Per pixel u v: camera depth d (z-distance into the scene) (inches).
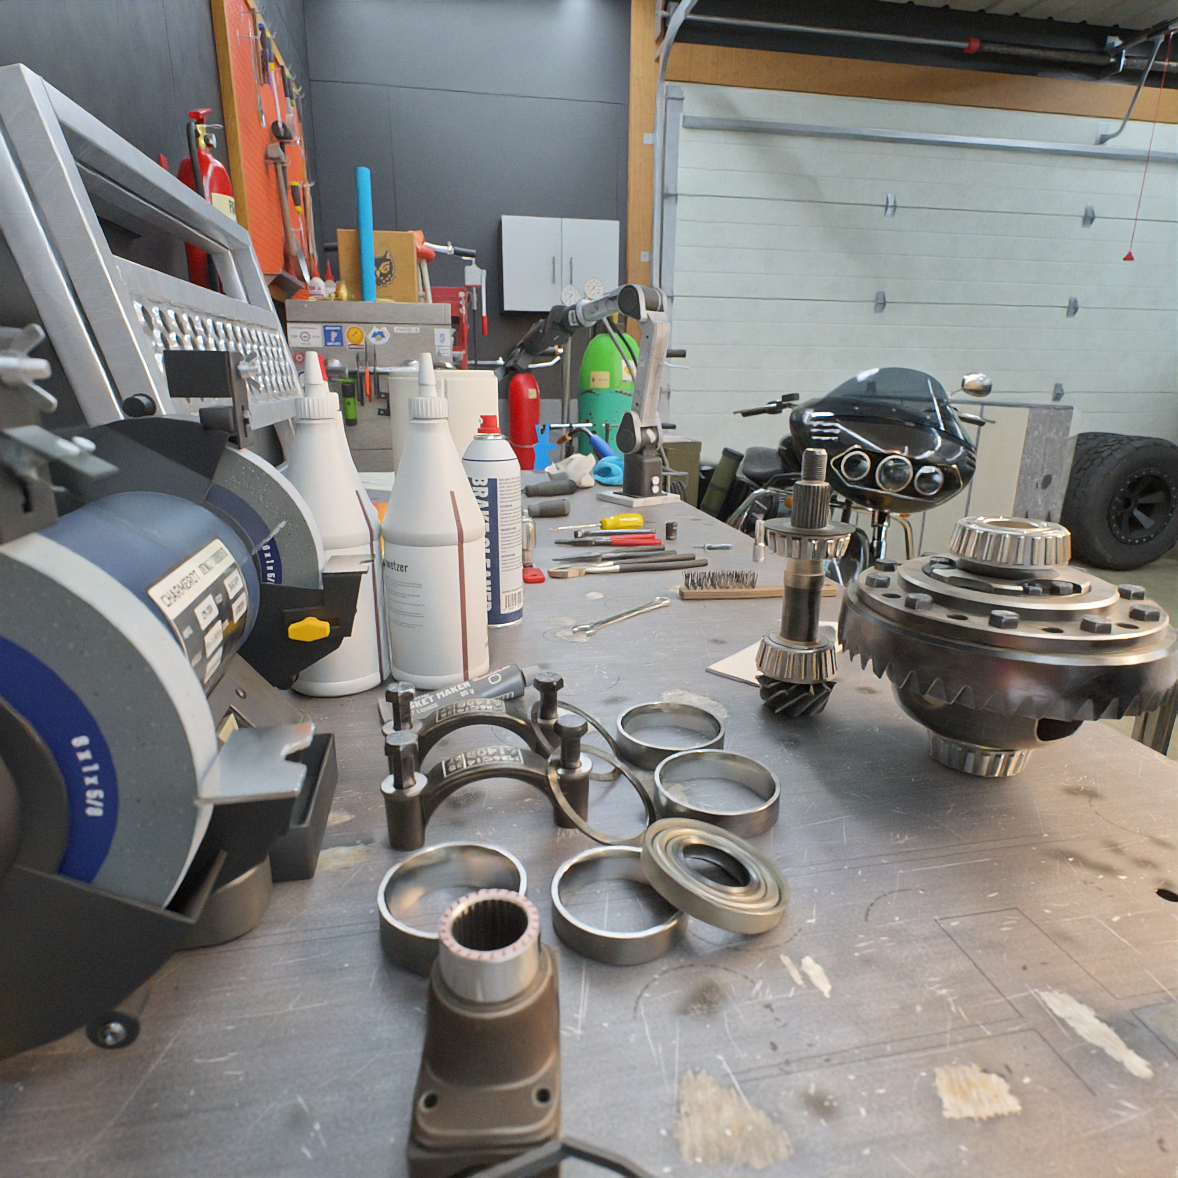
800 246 173.84
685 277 170.76
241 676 19.98
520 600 33.72
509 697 25.85
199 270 64.80
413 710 24.78
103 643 10.37
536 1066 11.00
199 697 11.55
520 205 163.18
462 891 16.48
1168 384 203.09
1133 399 202.25
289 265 114.22
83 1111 11.53
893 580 22.11
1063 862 17.63
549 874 17.06
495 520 31.82
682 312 172.78
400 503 25.34
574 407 177.36
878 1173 10.73
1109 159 182.56
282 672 23.07
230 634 17.89
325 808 18.70
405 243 100.19
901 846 18.17
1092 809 19.79
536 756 18.76
